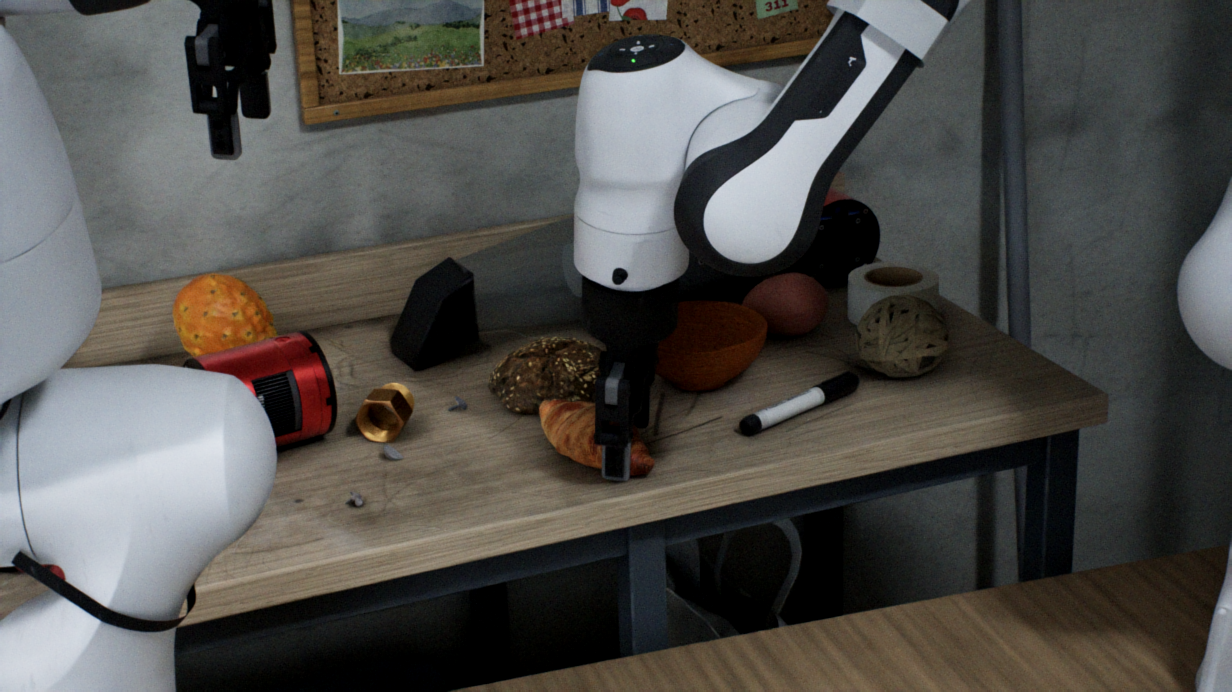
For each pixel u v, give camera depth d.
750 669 1.562
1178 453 2.447
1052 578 1.679
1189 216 2.330
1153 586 1.662
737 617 2.005
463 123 1.954
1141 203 2.298
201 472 1.115
